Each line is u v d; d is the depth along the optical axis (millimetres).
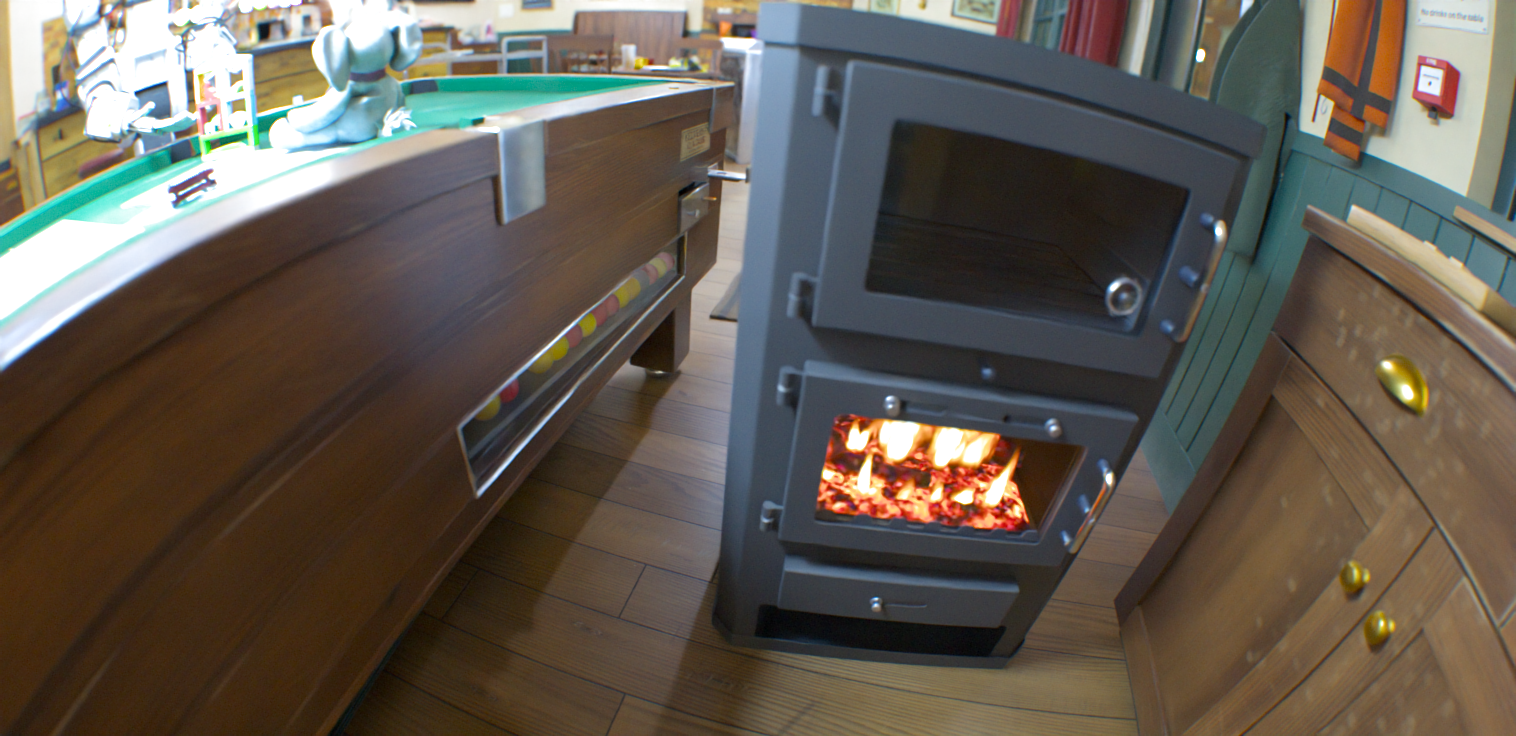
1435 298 337
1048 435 661
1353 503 452
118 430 240
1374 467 427
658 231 1198
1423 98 490
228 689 337
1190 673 692
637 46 5920
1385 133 645
